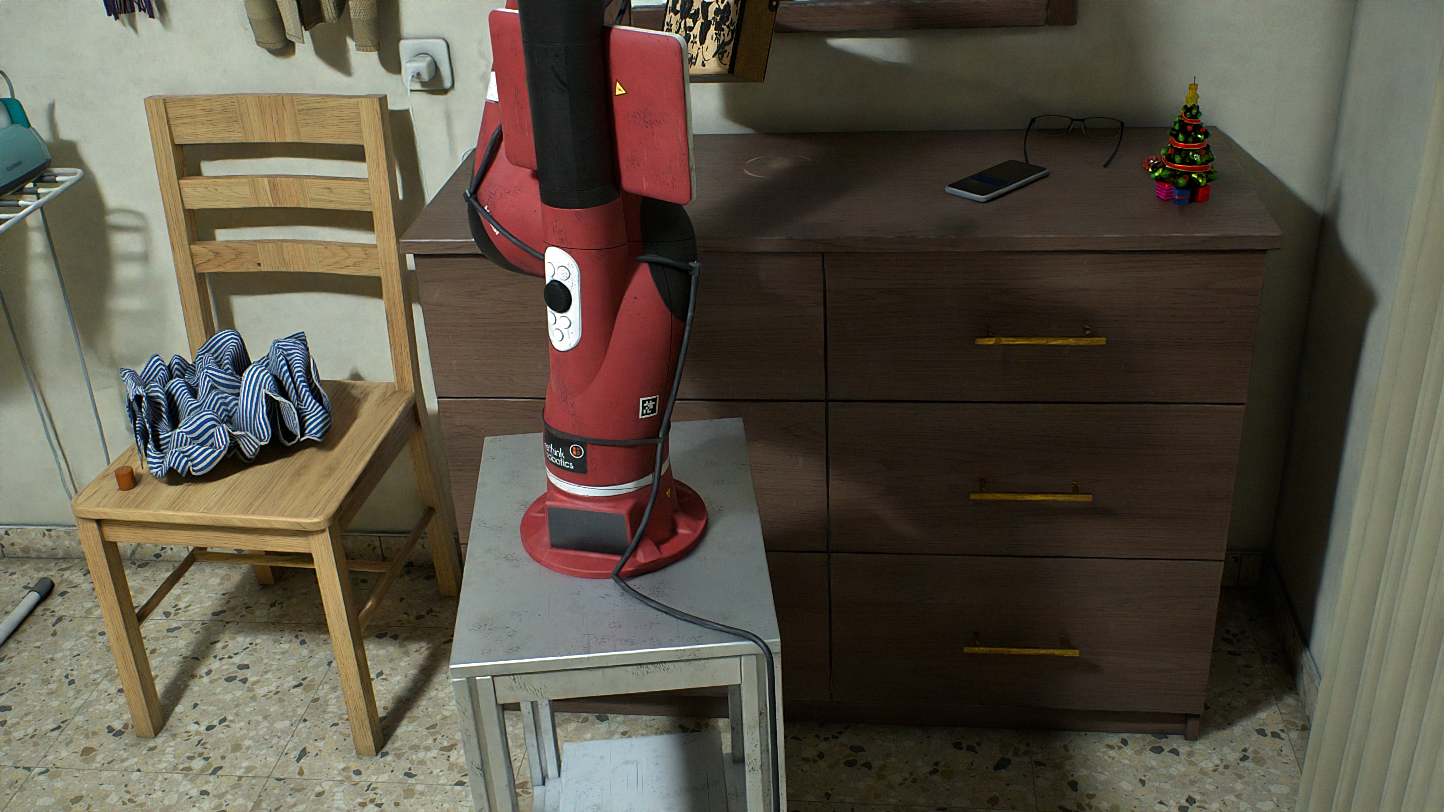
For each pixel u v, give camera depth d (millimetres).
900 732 2306
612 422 1485
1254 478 2502
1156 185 1942
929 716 2305
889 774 2223
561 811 1840
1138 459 2004
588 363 1464
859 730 2315
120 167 2475
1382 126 1987
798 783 2216
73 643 2639
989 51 2206
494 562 1567
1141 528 2056
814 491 2091
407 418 2447
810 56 2243
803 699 2279
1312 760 1805
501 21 1430
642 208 1477
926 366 1974
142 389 2177
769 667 1400
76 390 2708
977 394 1985
